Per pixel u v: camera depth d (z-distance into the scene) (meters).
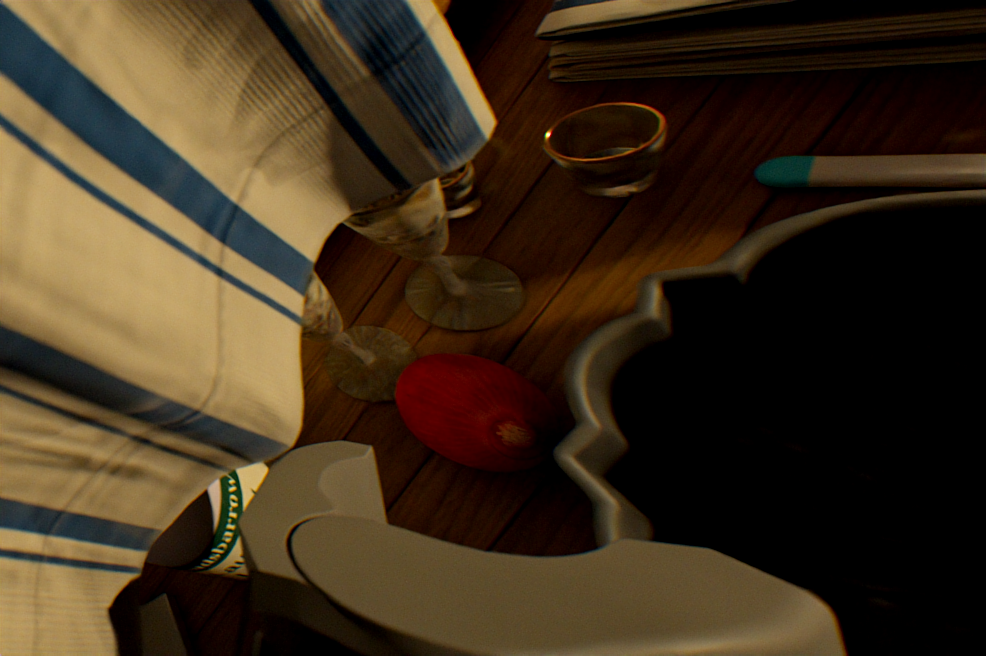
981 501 0.158
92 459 0.112
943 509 0.163
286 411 0.115
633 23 0.268
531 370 0.272
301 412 0.119
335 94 0.098
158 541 0.236
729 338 0.204
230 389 0.103
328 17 0.086
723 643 0.083
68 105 0.082
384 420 0.318
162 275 0.096
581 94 0.318
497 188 0.331
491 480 0.263
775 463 0.196
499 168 0.337
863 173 0.210
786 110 0.242
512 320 0.290
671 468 0.204
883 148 0.214
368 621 0.096
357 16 0.086
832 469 0.185
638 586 0.096
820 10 0.220
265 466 0.303
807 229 0.172
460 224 0.339
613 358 0.202
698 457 0.207
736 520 0.195
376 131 0.104
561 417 0.254
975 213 0.150
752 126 0.249
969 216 0.152
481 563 0.107
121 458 0.115
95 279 0.085
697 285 0.190
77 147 0.086
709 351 0.209
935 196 0.154
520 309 0.289
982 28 0.198
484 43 0.391
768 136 0.243
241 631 0.109
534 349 0.275
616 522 0.174
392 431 0.312
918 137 0.208
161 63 0.089
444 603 0.097
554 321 0.274
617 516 0.174
